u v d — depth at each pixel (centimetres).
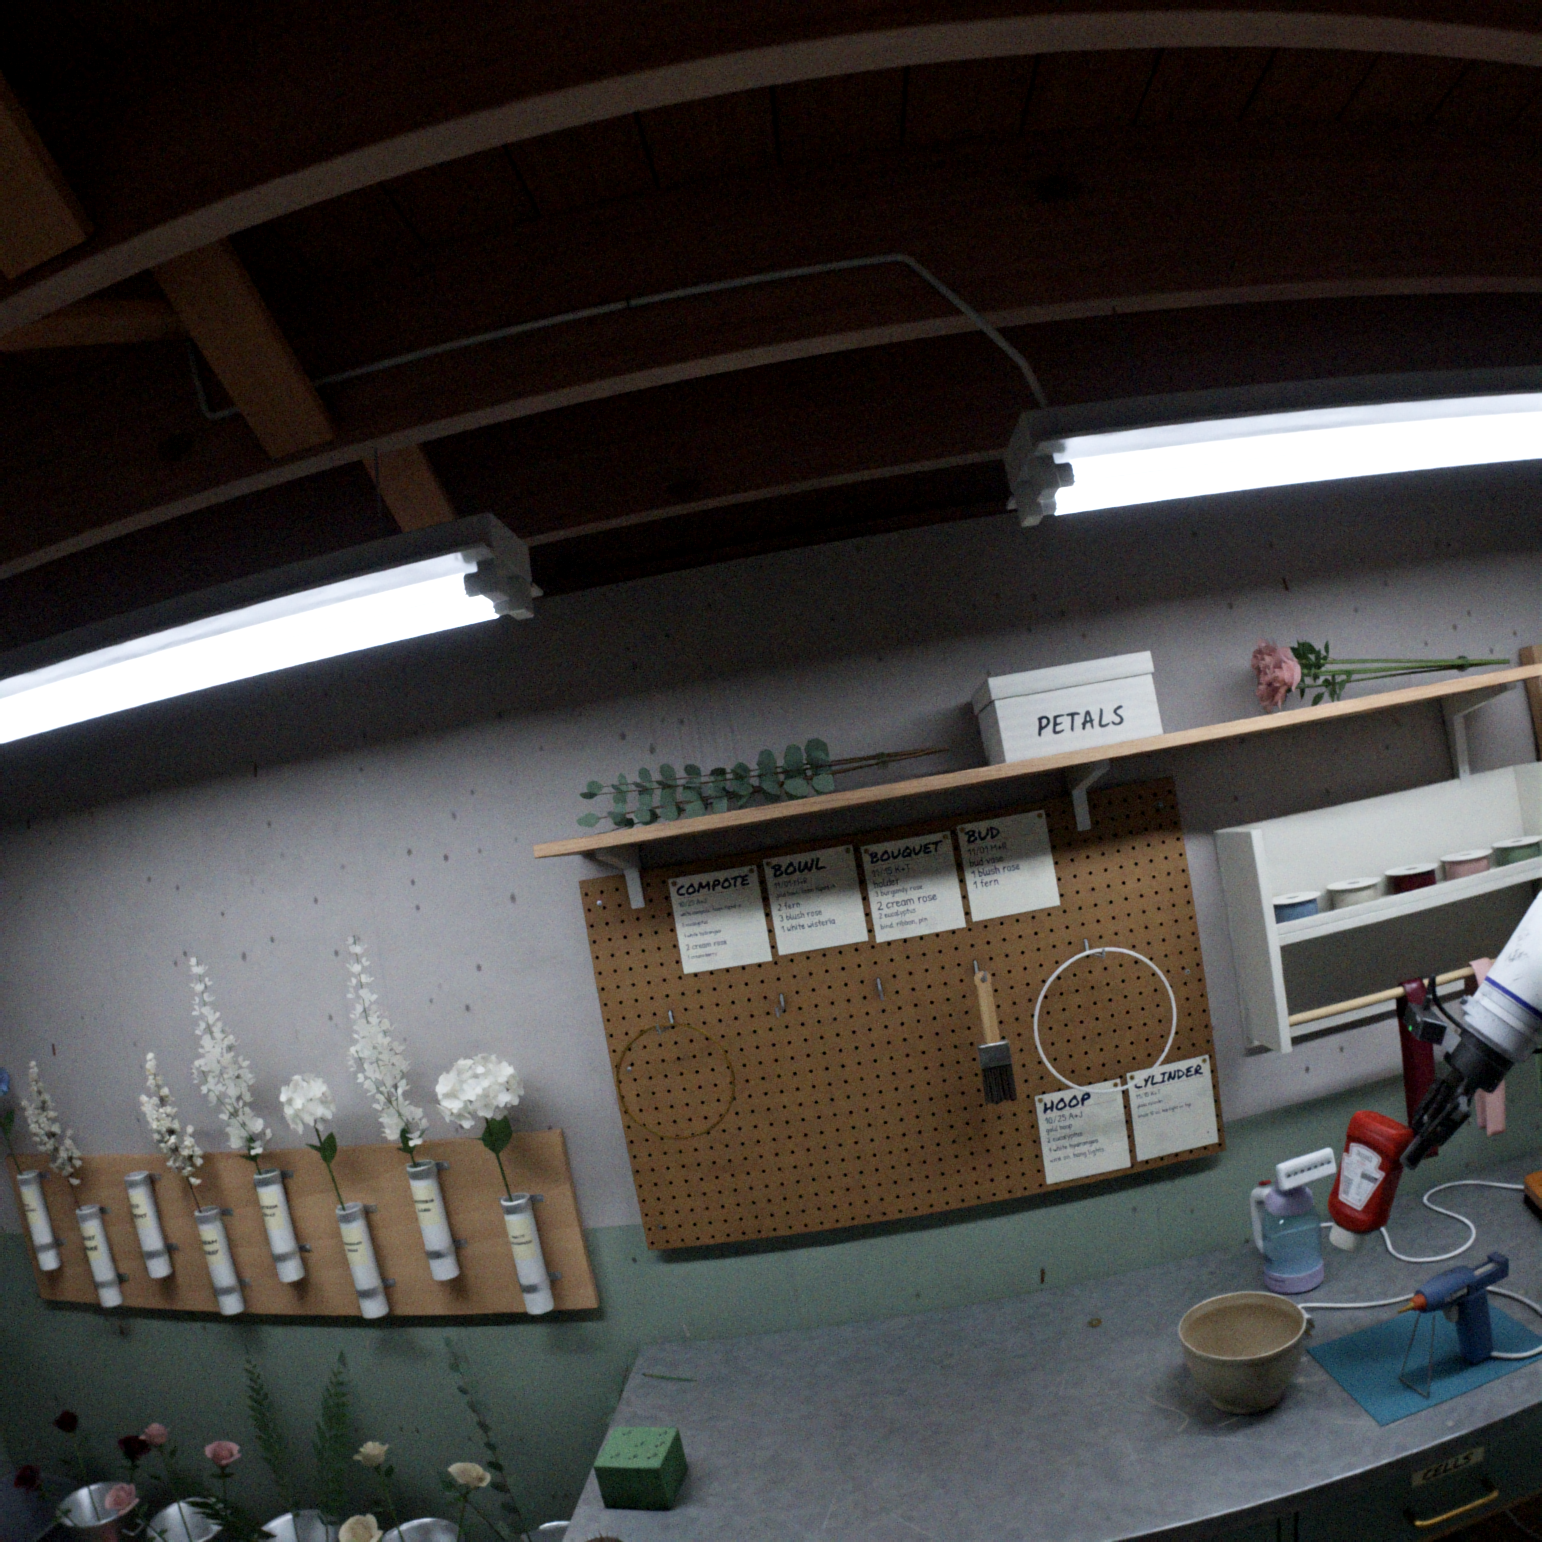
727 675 150.0
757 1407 118.6
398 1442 143.8
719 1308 142.6
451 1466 133.2
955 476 165.3
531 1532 130.1
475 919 149.8
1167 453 85.8
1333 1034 139.4
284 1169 146.8
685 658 150.6
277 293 96.7
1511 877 126.2
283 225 85.6
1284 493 146.3
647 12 52.6
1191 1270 132.6
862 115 87.6
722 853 148.0
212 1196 147.3
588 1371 143.0
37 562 99.9
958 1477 95.5
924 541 149.6
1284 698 134.1
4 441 98.8
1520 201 88.4
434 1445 143.4
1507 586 142.4
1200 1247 138.2
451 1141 145.4
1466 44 51.0
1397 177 89.6
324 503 137.6
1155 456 85.8
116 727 157.0
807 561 150.5
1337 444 84.8
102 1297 142.4
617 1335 143.2
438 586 89.3
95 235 54.4
